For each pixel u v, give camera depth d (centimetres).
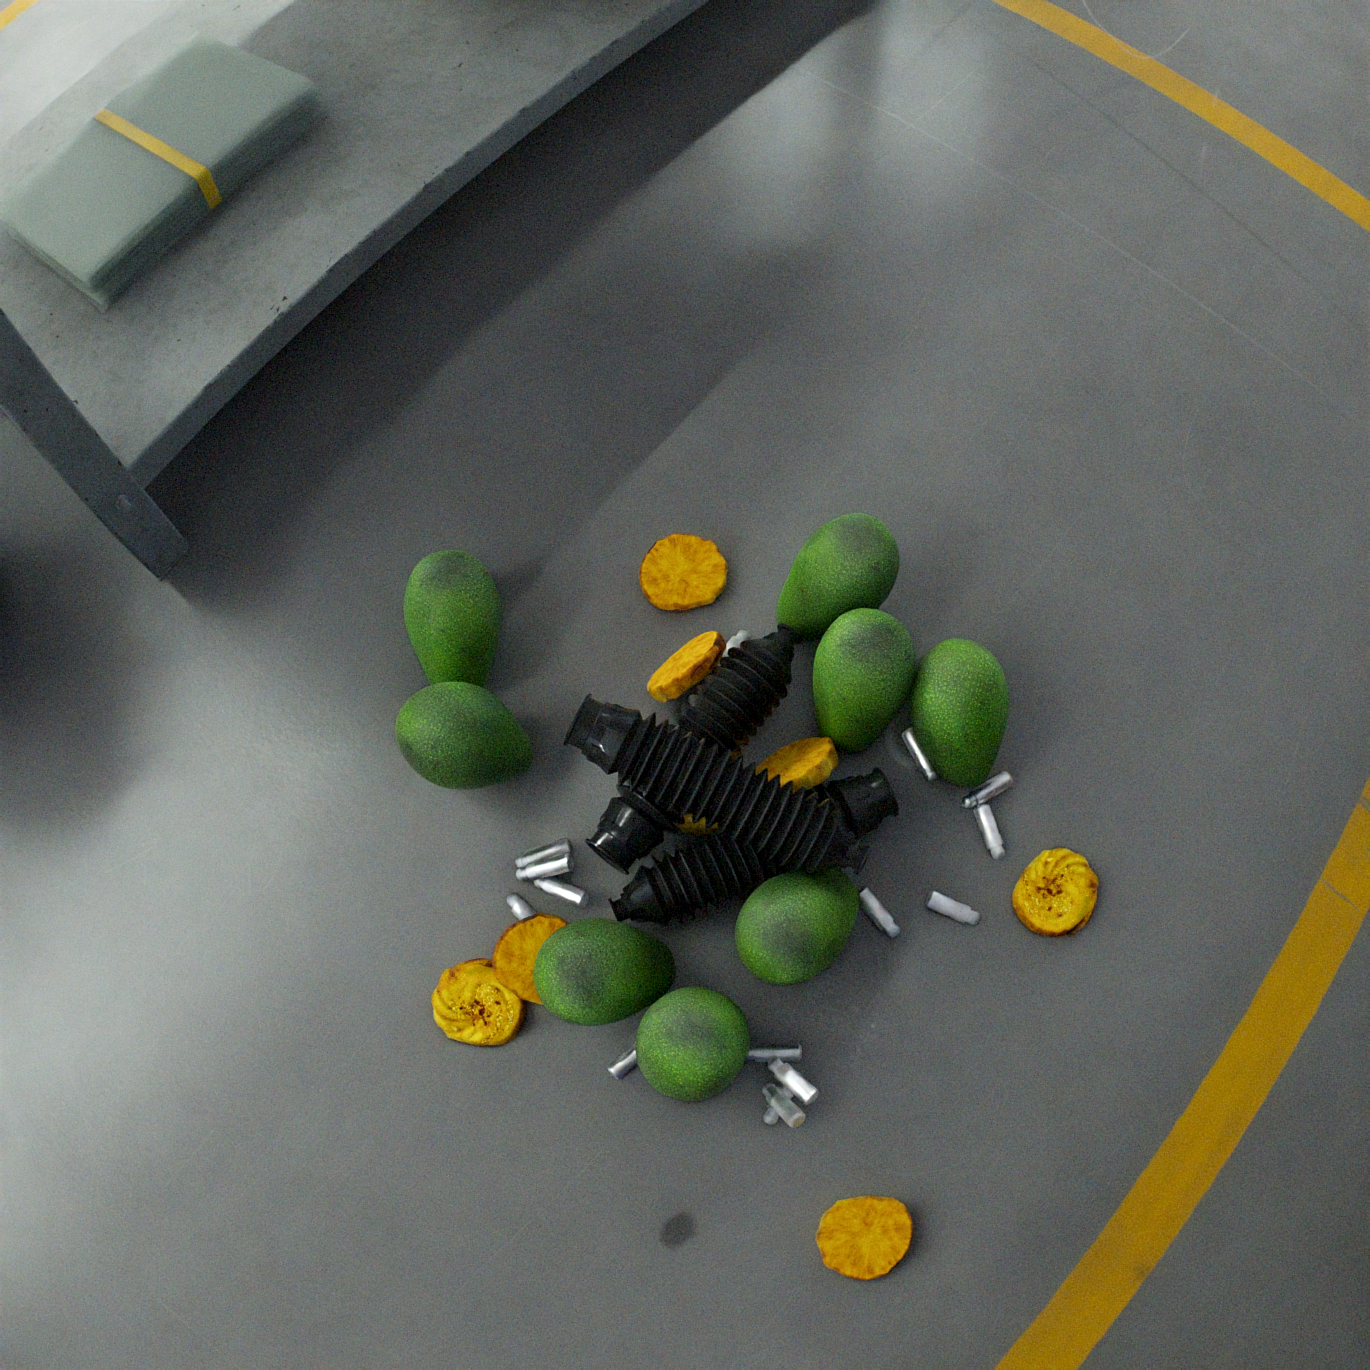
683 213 91.5
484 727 69.0
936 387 85.5
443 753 67.9
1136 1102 68.1
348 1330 63.7
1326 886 72.4
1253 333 87.9
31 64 104.6
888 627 69.9
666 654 78.6
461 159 79.1
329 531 82.1
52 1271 64.0
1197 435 84.3
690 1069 61.0
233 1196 66.6
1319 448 84.1
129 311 75.2
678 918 69.5
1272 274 90.2
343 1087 69.2
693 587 78.7
